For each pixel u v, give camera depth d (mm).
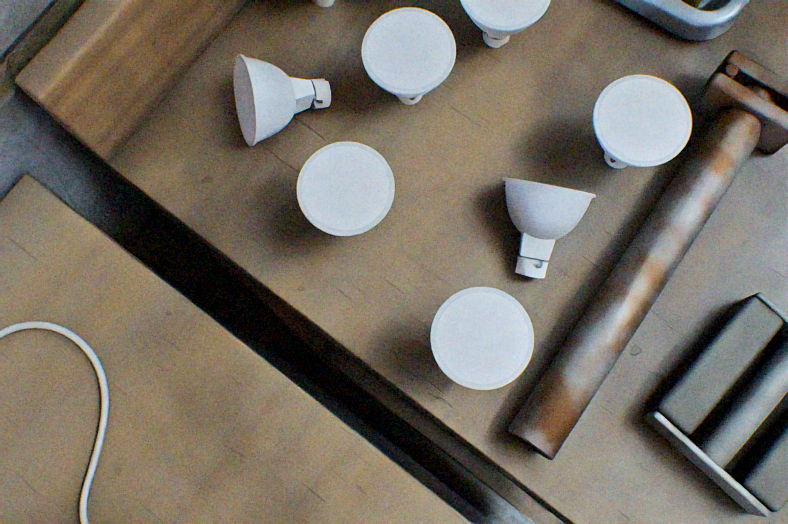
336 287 428
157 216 592
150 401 388
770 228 428
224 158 447
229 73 459
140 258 612
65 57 371
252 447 381
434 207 437
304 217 438
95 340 396
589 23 459
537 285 425
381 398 1117
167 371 391
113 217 538
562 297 423
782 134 412
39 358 395
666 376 412
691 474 400
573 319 420
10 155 409
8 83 376
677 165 437
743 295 420
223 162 447
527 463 404
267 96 412
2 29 352
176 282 703
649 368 413
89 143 421
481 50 457
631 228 430
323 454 379
